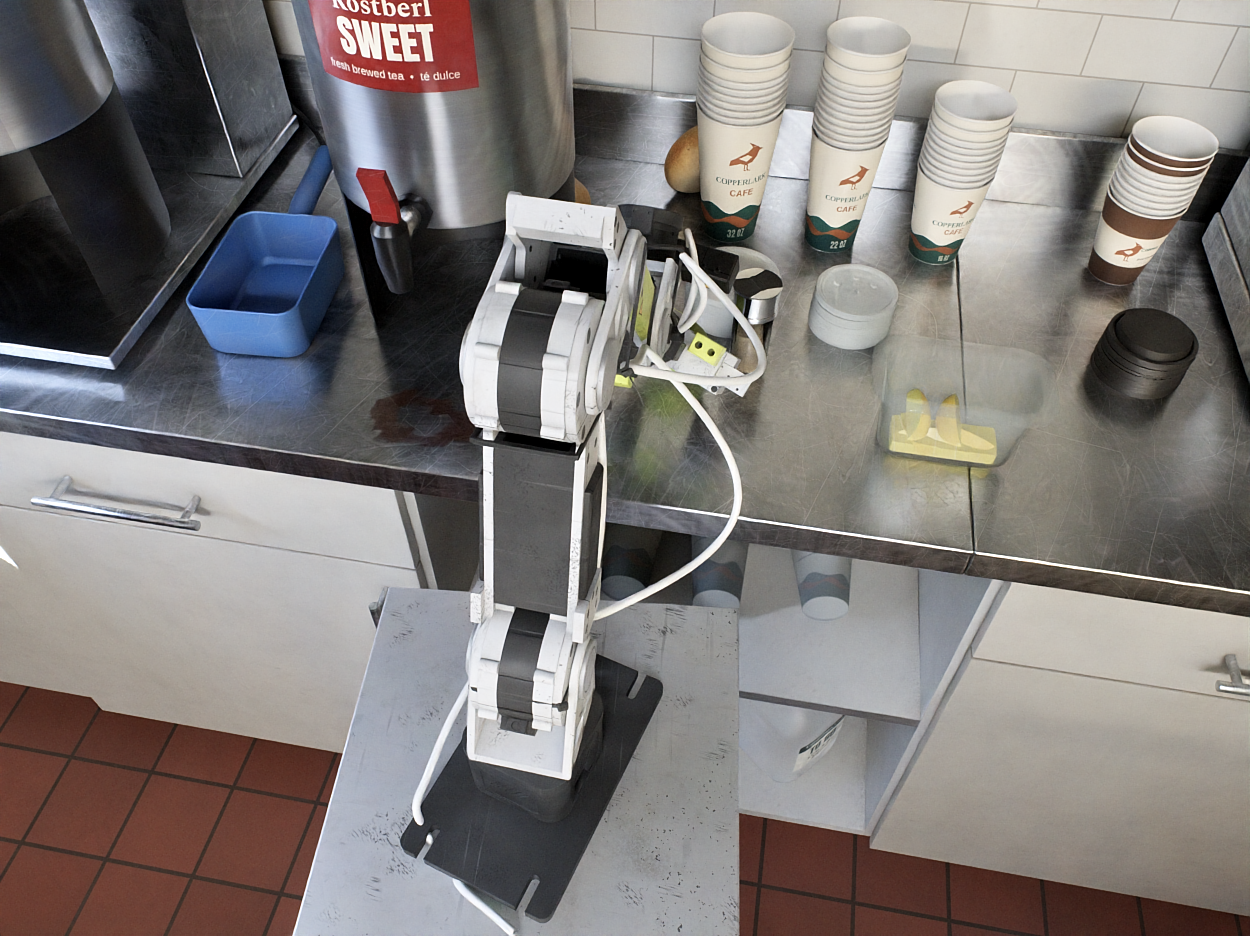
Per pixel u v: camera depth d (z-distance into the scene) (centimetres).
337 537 113.8
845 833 165.9
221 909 156.9
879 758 150.3
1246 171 115.5
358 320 114.5
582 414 55.2
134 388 106.8
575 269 69.8
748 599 137.2
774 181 134.1
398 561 115.4
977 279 120.7
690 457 101.1
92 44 101.4
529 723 67.5
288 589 125.1
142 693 159.3
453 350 111.3
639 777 78.1
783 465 100.6
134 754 173.7
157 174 128.3
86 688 161.9
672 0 122.7
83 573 131.7
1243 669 102.0
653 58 128.8
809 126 128.4
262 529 115.4
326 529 113.0
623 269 57.4
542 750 70.5
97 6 112.9
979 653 108.4
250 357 110.2
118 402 105.4
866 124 108.9
